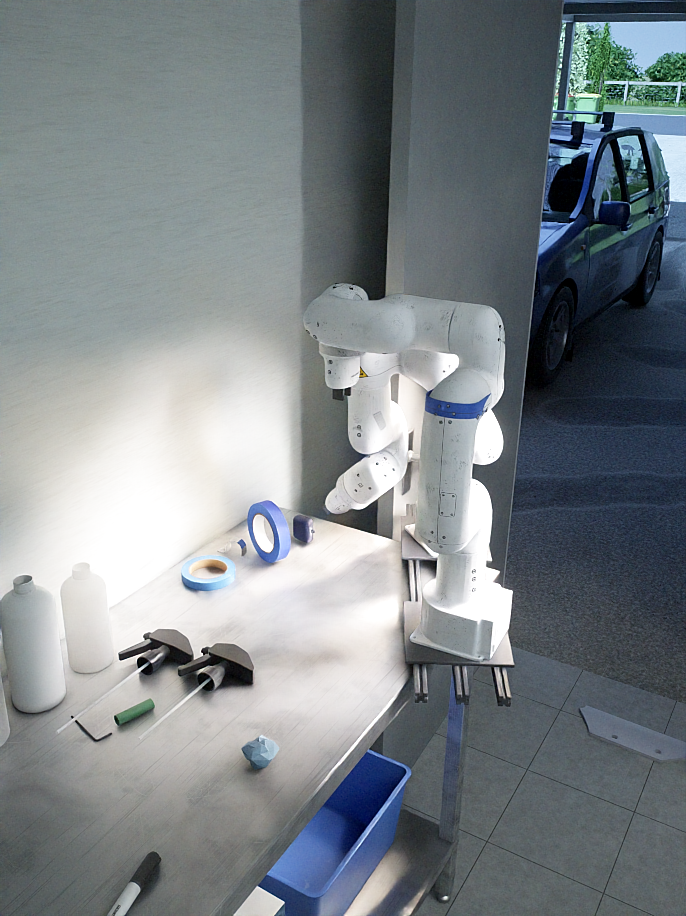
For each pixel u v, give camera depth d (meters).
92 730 1.325
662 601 3.342
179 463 1.716
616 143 6.382
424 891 1.903
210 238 1.651
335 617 1.611
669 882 2.175
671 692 2.848
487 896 2.129
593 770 2.522
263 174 1.750
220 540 1.866
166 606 1.634
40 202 1.300
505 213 2.249
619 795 2.436
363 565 1.782
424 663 1.454
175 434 1.686
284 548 1.736
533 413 5.173
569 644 3.078
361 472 1.655
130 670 1.458
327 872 1.938
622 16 10.018
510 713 2.740
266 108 1.713
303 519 1.842
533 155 2.353
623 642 3.095
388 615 1.620
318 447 2.177
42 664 1.329
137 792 1.213
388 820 1.922
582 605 3.306
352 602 1.657
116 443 1.550
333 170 1.967
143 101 1.433
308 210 1.915
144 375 1.575
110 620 1.589
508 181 2.219
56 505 1.458
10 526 1.383
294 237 1.891
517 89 2.142
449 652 1.473
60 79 1.284
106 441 1.528
